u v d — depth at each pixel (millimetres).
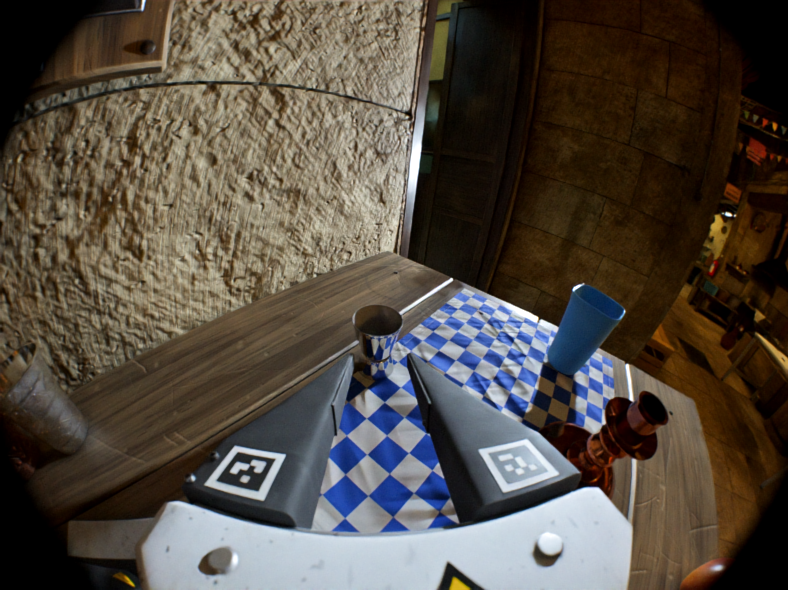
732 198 1595
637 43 413
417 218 1827
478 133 1147
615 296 1111
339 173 352
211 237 237
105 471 67
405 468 149
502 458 55
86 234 105
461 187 1366
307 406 86
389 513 119
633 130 703
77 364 113
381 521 113
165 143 143
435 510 122
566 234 1214
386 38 263
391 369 227
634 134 709
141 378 155
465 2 721
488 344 279
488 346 276
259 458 51
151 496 76
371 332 229
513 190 1232
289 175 287
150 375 163
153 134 128
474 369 243
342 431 170
